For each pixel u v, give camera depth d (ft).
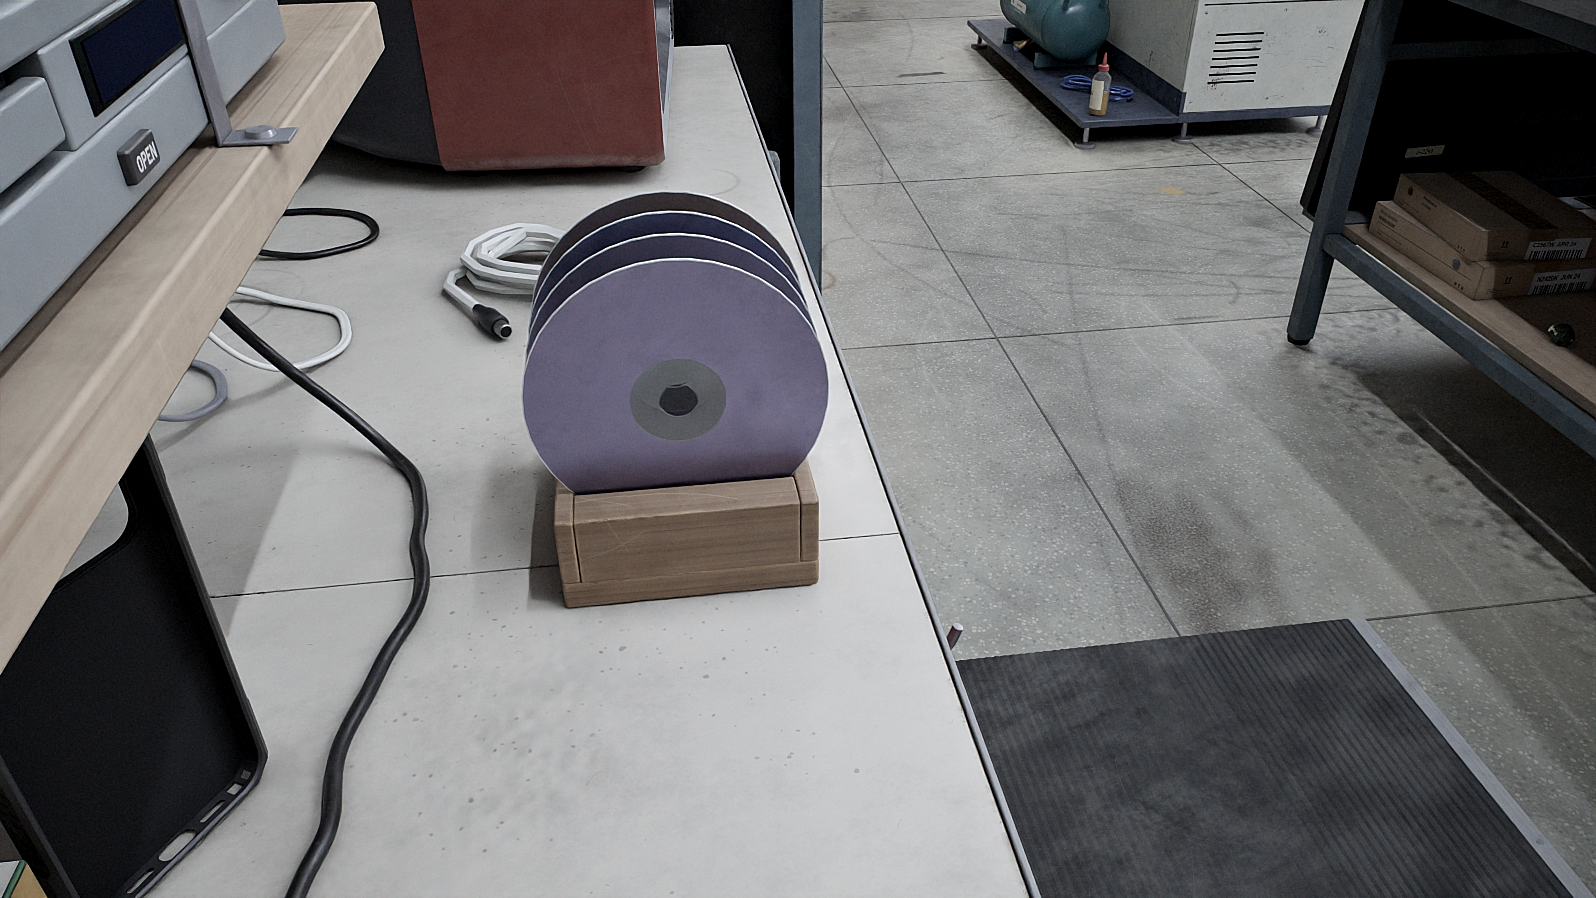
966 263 8.810
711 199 1.577
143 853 1.206
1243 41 10.558
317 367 2.121
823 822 1.260
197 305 0.780
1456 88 6.994
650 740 1.360
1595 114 7.257
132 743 1.164
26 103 0.658
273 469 1.841
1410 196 6.812
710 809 1.275
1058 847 4.346
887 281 8.548
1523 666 5.144
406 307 2.327
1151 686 5.045
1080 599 5.540
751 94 4.628
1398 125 7.103
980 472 6.448
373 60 1.372
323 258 2.532
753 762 1.331
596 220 1.570
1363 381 7.273
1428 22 6.724
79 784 1.115
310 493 1.785
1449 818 4.448
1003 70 13.303
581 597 1.546
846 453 1.871
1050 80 11.905
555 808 1.277
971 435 6.769
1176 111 10.887
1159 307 8.162
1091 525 6.032
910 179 10.338
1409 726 4.843
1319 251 7.301
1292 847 4.340
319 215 2.742
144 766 1.184
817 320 2.269
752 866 1.213
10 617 0.531
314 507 1.754
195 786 1.254
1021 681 5.075
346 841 1.242
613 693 1.424
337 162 3.054
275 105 1.054
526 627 1.526
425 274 2.459
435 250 2.565
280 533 1.700
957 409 7.016
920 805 1.278
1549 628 5.351
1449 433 6.759
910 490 6.306
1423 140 7.199
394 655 1.469
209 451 1.886
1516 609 5.463
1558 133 7.309
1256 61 10.681
